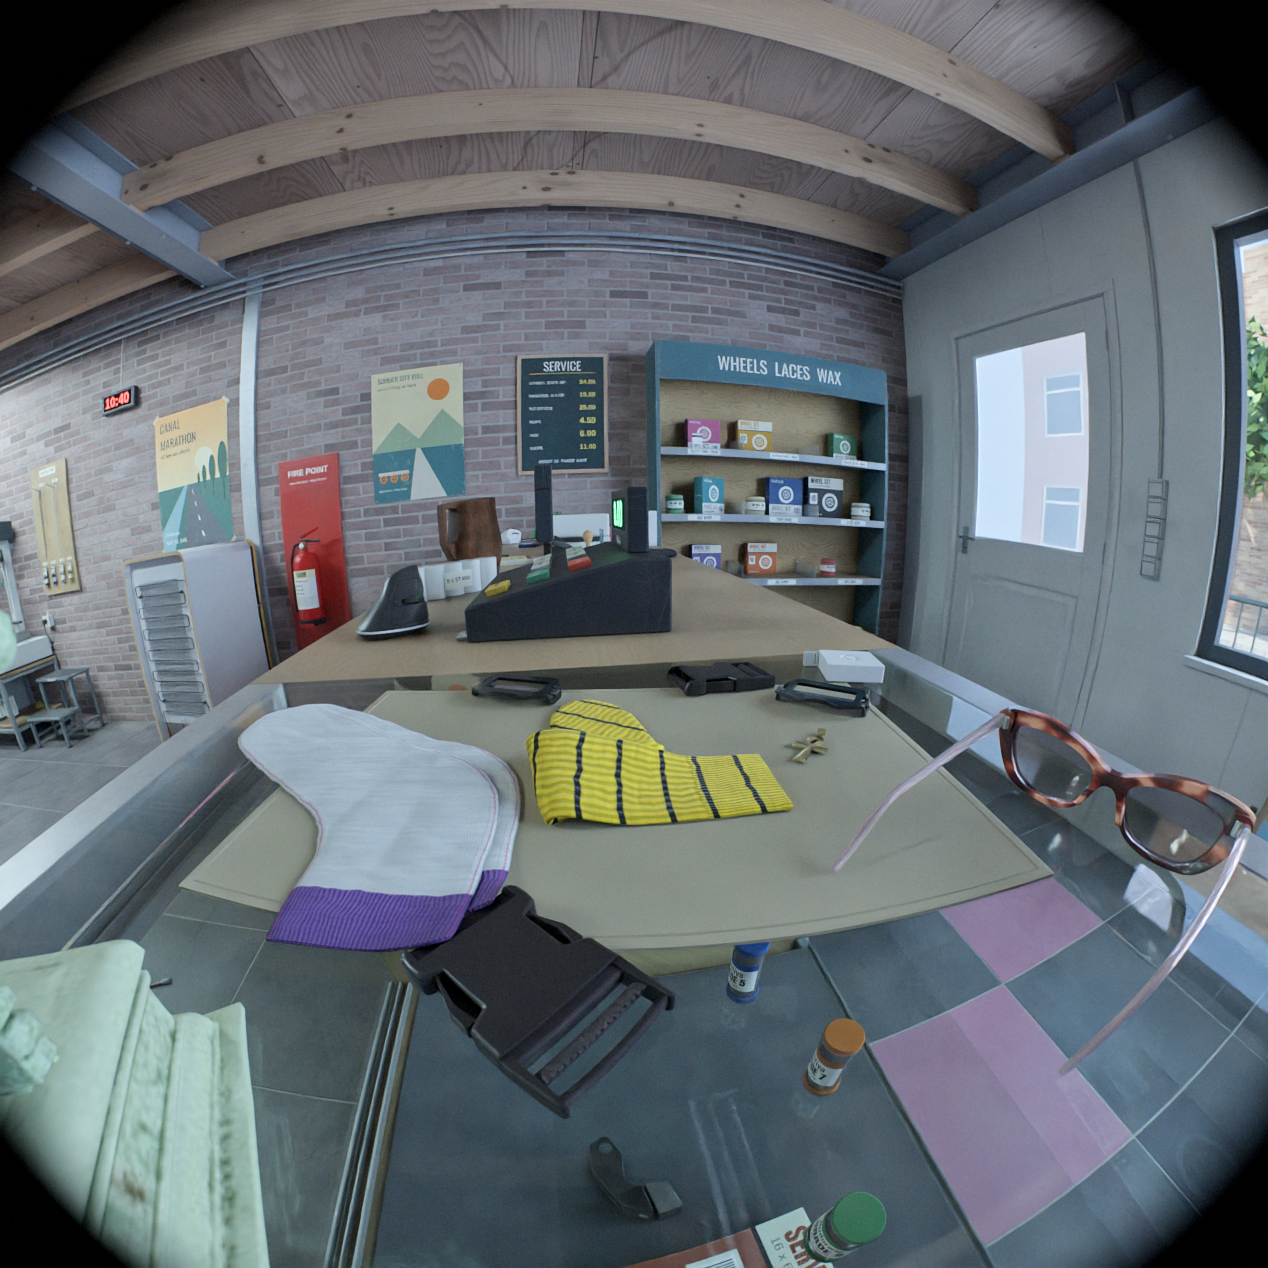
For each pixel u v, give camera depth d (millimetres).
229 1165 54
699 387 2365
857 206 1856
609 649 498
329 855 176
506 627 529
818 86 1055
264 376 1965
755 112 1247
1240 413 769
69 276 1210
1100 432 1336
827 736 296
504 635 531
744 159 1599
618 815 216
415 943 133
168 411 1874
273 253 1745
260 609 2234
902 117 1120
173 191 956
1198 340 818
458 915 147
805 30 716
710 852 196
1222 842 107
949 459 2302
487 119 1139
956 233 1639
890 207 1796
